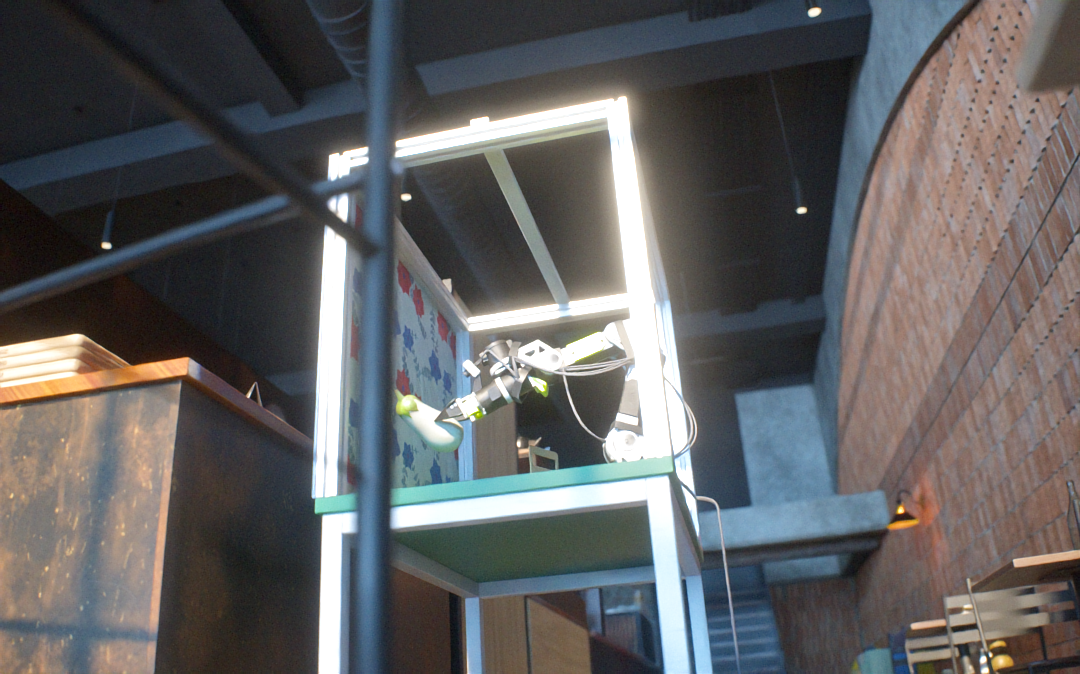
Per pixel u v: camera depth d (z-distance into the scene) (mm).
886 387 7659
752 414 12613
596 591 6432
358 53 5168
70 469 1371
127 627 1240
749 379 12811
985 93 4166
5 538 1347
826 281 9926
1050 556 2556
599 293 10080
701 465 12468
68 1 419
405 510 1441
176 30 6010
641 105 7118
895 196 6331
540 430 13627
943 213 5195
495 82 6298
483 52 6435
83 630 1253
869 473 9154
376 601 562
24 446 1410
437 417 1749
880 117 6147
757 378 12790
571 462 13604
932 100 5035
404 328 2056
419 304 2193
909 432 6988
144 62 465
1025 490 4401
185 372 1378
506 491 1406
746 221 8844
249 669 1450
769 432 12454
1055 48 572
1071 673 3996
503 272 7777
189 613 1312
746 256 9498
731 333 10529
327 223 618
